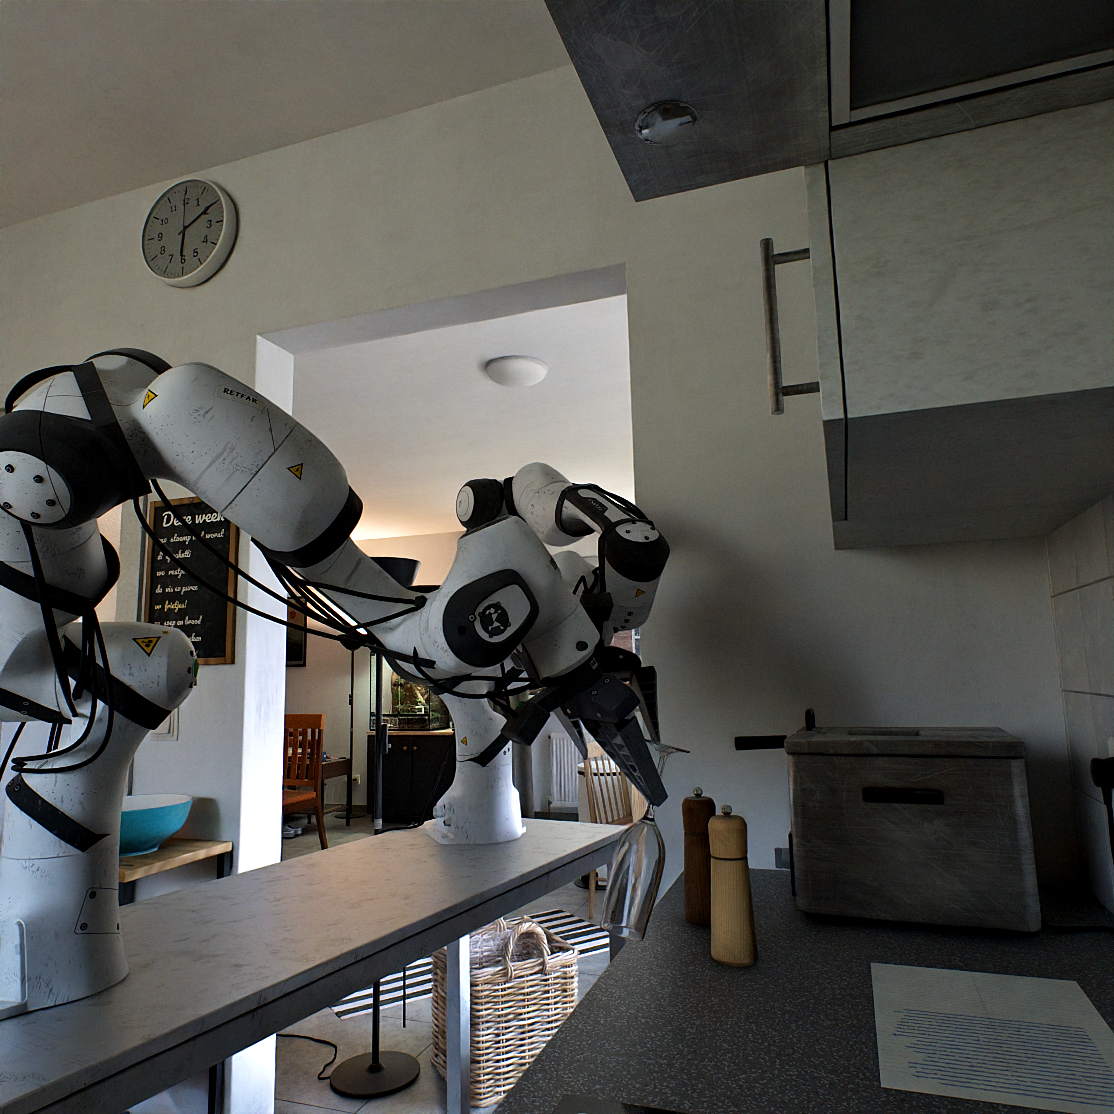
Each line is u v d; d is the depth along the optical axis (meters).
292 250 1.965
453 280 1.797
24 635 0.800
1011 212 0.635
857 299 0.666
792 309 1.531
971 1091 0.653
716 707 1.482
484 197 1.798
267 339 1.997
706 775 1.472
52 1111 0.644
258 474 0.688
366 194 1.911
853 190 0.679
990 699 1.334
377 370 3.509
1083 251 0.614
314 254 1.940
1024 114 0.636
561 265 1.709
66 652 0.858
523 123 1.789
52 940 0.810
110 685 0.823
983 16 0.543
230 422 0.678
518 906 1.263
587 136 1.730
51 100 1.838
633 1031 0.778
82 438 0.643
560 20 0.533
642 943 1.028
